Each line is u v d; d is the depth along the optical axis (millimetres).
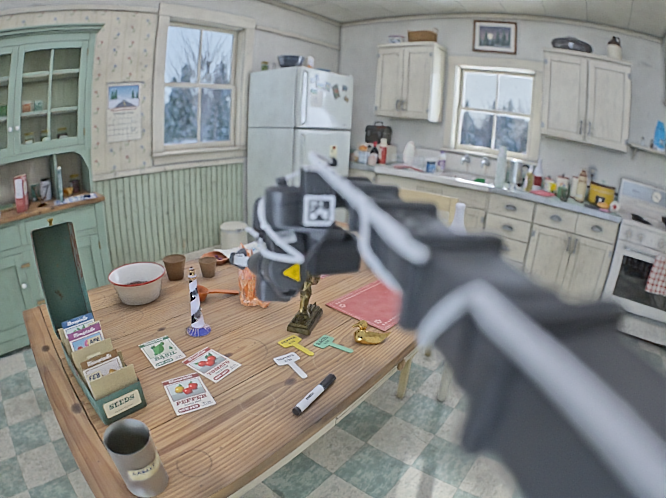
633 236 2036
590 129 2326
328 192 417
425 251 170
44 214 1675
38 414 1245
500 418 100
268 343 872
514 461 88
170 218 2909
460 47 3116
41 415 1247
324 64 3865
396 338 925
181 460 503
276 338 897
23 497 774
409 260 176
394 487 1216
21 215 1532
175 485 451
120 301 993
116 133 2323
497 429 100
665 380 66
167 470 476
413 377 1913
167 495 429
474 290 116
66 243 708
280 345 868
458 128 3450
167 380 692
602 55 2266
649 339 2037
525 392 89
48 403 1339
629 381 69
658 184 2235
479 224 2894
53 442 1124
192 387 684
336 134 3253
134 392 581
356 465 1328
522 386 91
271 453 549
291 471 1279
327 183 372
